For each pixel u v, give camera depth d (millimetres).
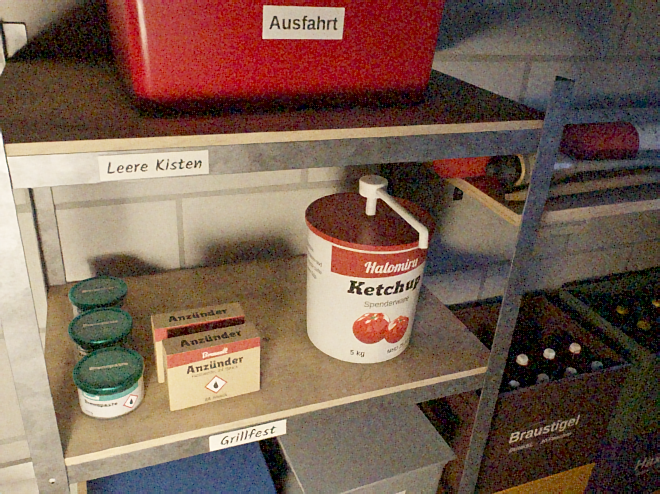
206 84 668
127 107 690
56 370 874
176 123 644
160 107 660
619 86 1379
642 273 1726
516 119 760
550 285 1602
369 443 1087
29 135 575
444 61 1183
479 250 1447
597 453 1415
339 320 903
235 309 878
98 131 600
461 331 1033
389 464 1045
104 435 768
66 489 746
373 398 885
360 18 703
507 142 763
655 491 1627
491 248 1459
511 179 1038
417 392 916
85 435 765
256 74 686
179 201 1109
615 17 1286
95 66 885
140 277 1125
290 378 892
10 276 601
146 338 957
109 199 1059
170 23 622
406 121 715
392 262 848
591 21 1268
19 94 711
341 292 878
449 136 726
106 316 910
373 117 722
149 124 634
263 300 1081
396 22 723
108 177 595
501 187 1085
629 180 1095
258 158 647
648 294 1701
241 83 684
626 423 1404
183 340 802
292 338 983
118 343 875
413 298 918
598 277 1662
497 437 1234
